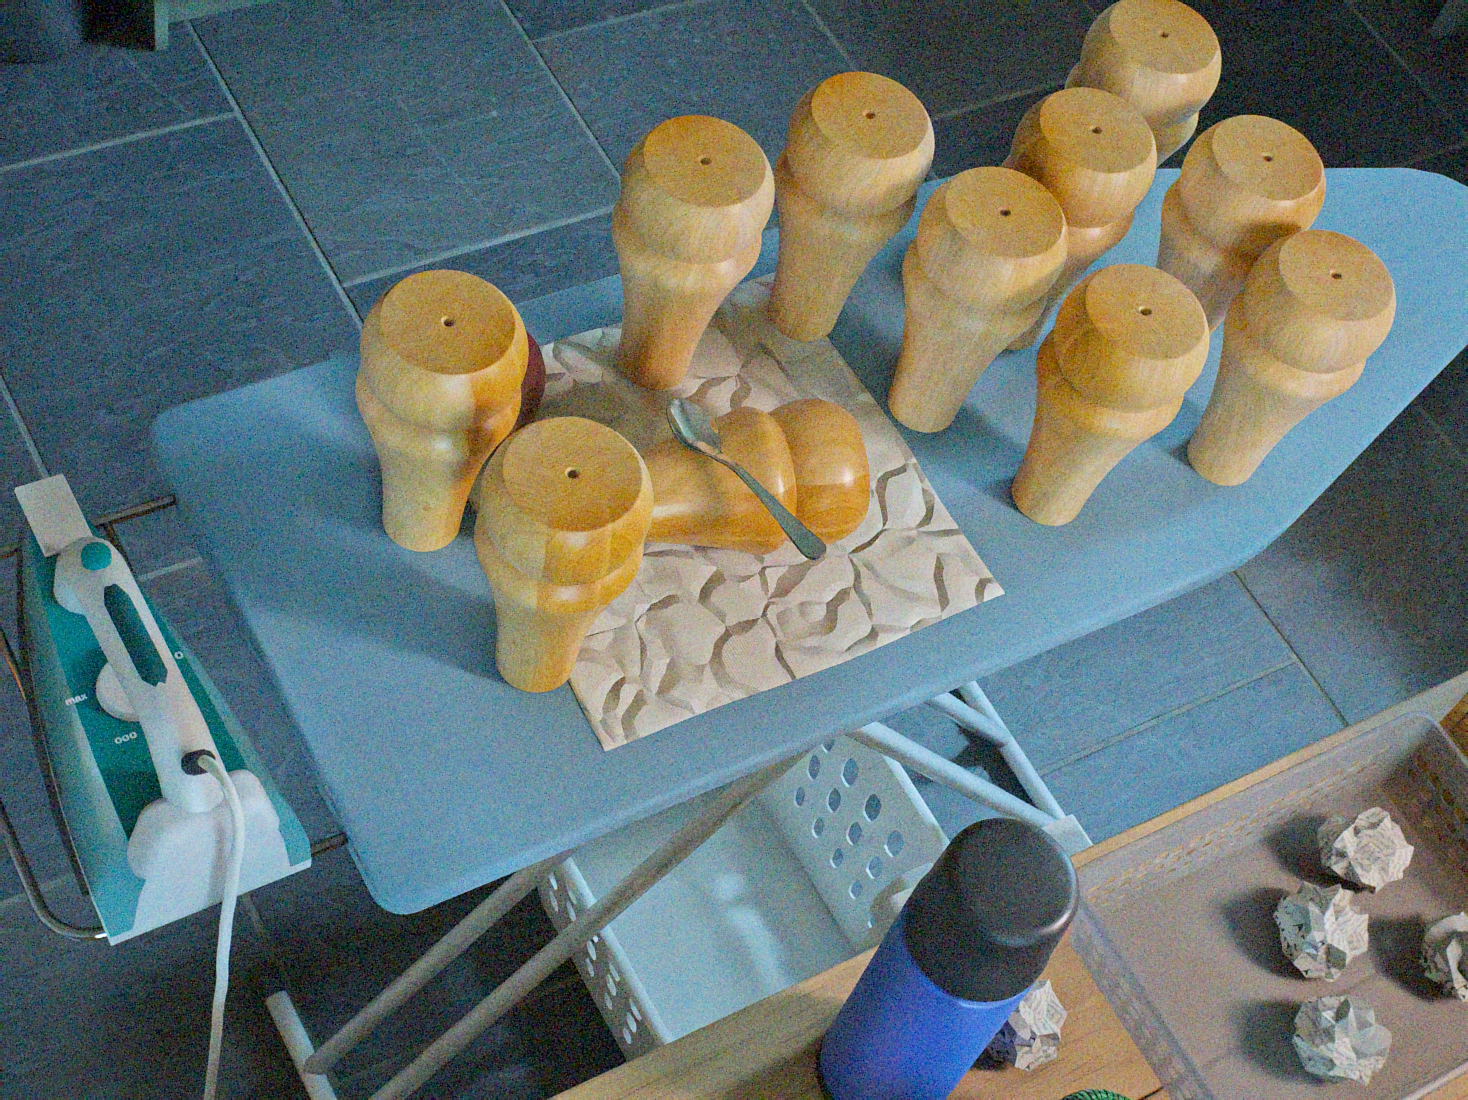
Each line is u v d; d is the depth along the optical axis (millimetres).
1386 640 2657
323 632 1344
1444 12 3281
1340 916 1337
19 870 1237
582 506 1188
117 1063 2080
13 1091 2047
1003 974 1069
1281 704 2574
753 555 1437
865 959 1313
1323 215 1723
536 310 1517
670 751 1344
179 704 1150
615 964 1982
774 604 1419
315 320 2615
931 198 1386
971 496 1500
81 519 1274
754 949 2268
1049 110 1434
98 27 2809
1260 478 1559
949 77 3064
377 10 2921
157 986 2129
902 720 2461
